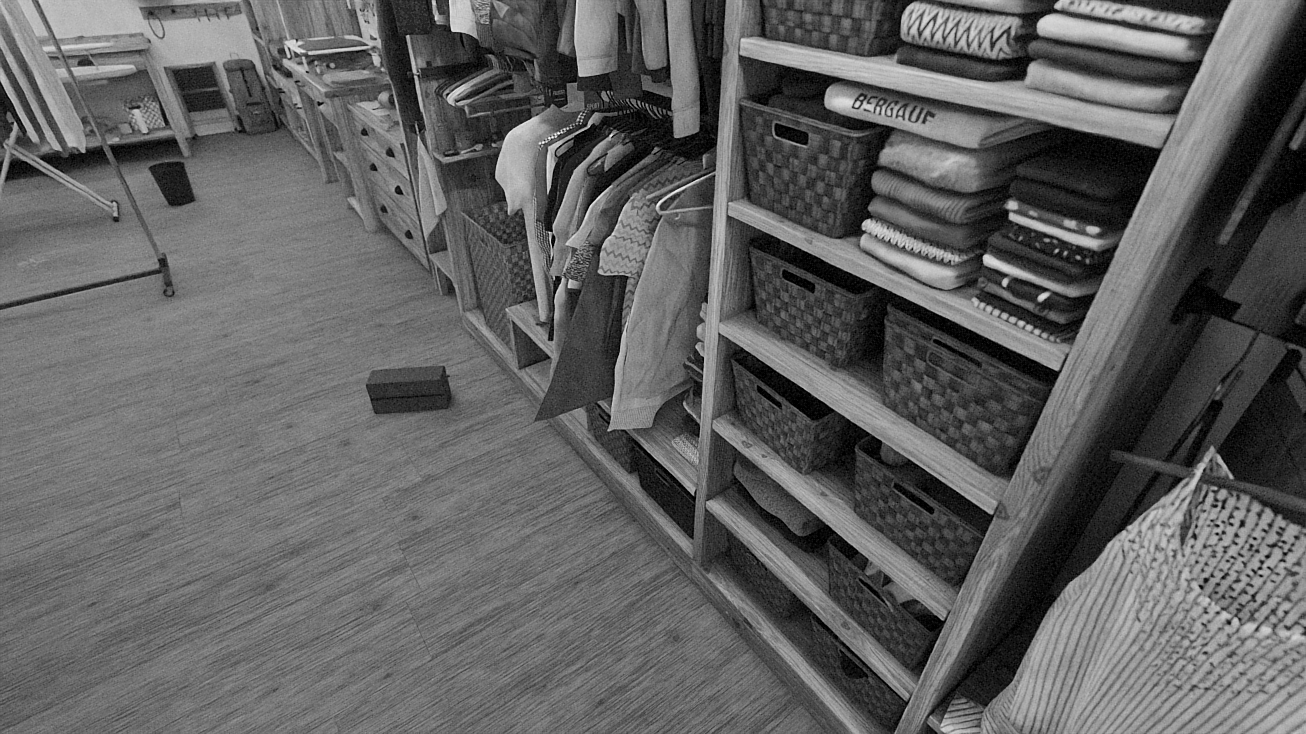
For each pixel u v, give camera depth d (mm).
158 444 2486
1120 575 854
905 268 975
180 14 5447
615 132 1813
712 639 1823
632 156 1730
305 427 2571
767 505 1583
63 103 2971
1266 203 705
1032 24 776
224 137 5888
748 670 1749
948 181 868
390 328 3186
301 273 3669
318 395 2741
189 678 1727
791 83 1096
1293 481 812
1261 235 978
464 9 1925
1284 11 559
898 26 926
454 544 2096
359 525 2160
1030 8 759
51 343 3067
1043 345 828
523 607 1906
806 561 1562
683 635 1833
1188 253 763
